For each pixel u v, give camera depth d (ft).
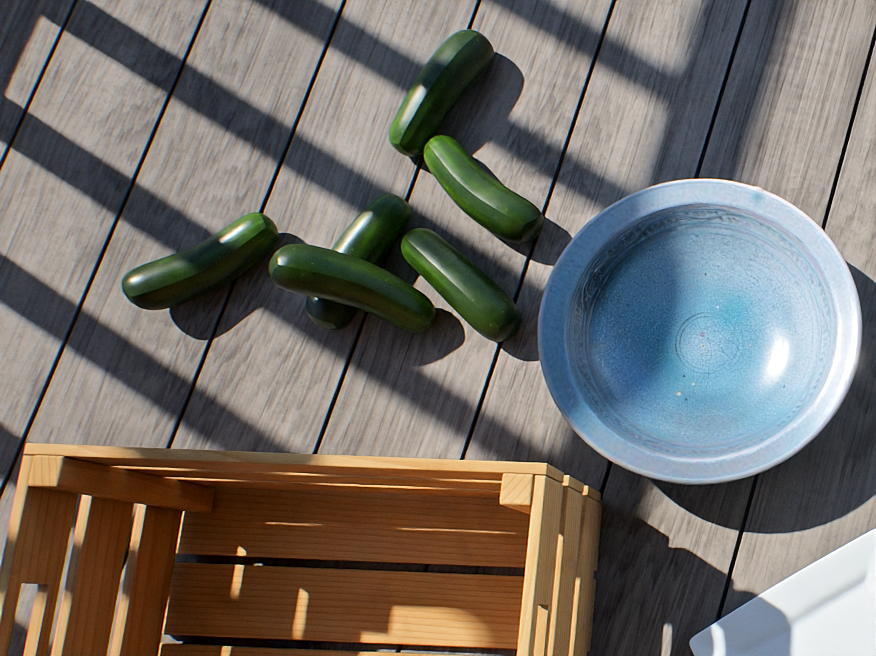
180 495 2.985
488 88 3.488
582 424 3.010
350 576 3.102
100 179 3.423
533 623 2.455
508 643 3.058
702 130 3.452
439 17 3.546
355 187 3.413
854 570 3.096
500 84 3.491
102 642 2.797
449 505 3.147
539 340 3.058
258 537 3.128
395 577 3.101
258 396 3.262
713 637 3.047
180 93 3.489
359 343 3.298
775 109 3.467
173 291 3.197
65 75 3.505
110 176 3.425
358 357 3.288
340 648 3.095
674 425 3.135
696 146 3.440
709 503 3.184
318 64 3.515
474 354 3.289
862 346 3.290
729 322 3.256
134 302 3.180
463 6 3.555
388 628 3.069
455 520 3.137
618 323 3.212
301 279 3.015
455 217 3.389
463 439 3.230
